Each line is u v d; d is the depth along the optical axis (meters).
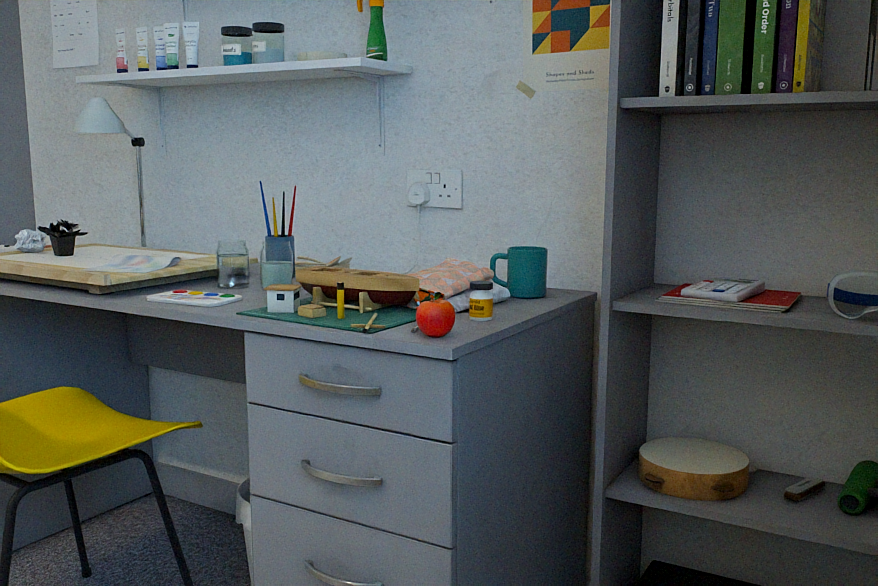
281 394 1.419
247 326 1.420
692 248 1.605
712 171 1.565
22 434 1.714
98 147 2.478
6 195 3.639
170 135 2.319
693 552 1.691
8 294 1.757
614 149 1.391
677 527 1.701
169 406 2.484
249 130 2.171
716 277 1.513
